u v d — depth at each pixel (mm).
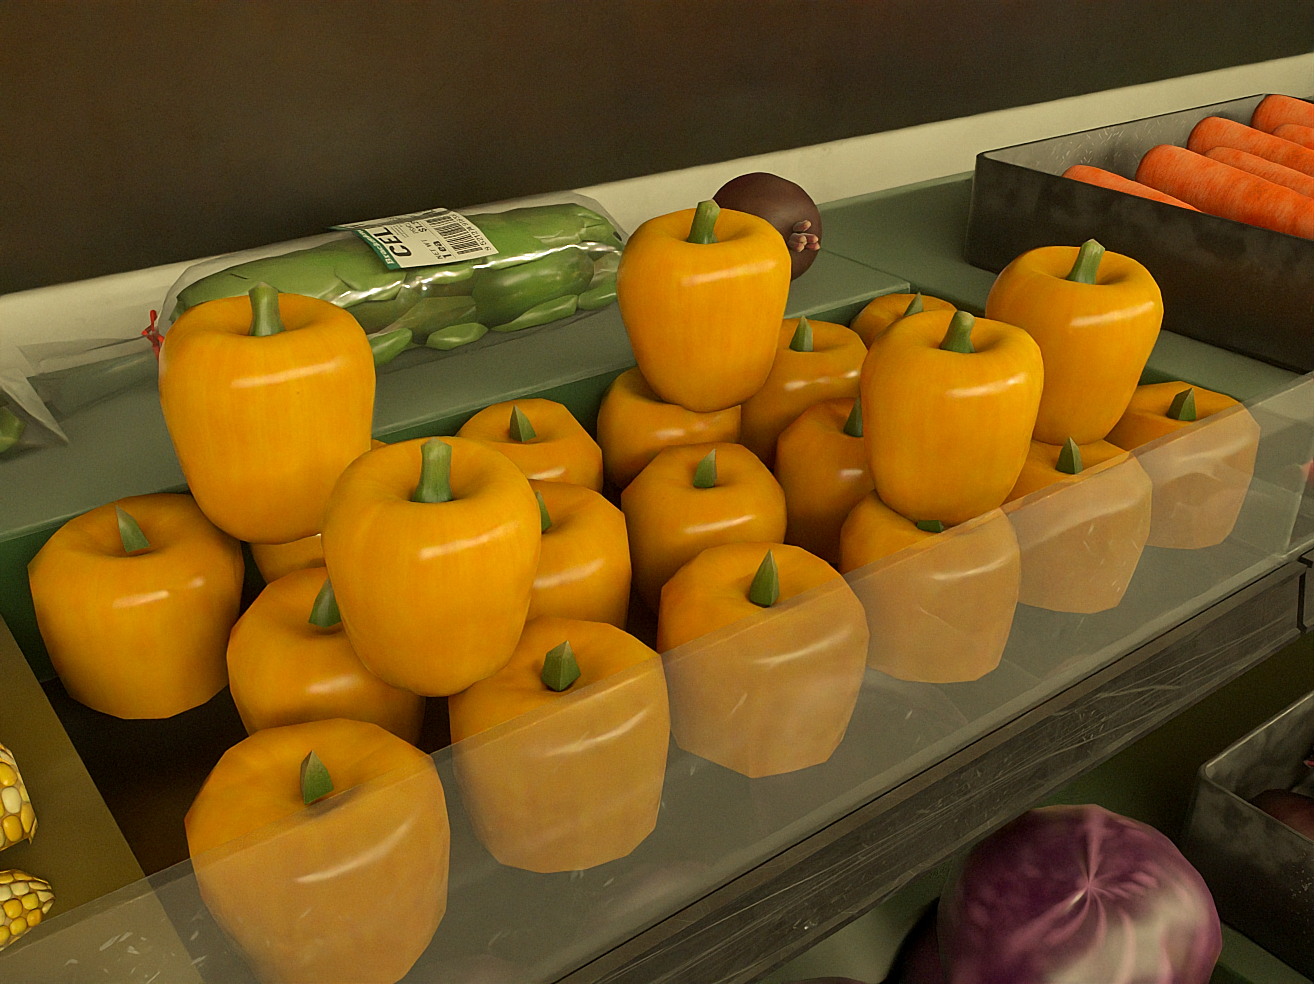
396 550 383
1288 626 647
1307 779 890
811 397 671
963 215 930
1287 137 874
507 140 783
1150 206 711
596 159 828
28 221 638
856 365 678
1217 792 757
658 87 835
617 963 417
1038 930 637
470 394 645
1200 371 678
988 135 1050
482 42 749
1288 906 739
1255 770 825
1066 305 546
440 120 751
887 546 512
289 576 484
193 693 506
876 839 487
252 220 707
